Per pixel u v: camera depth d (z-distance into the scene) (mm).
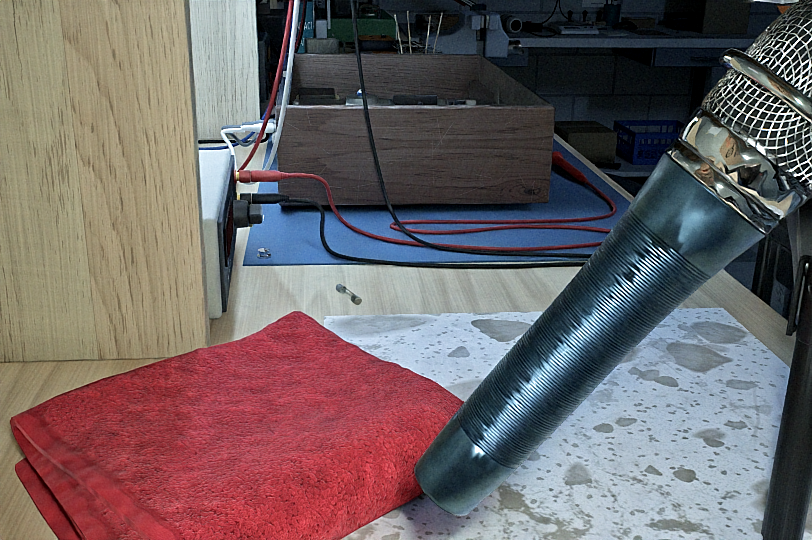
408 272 754
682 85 4759
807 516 441
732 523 435
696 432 514
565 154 1168
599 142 4318
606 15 4484
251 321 653
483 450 270
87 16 517
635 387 564
